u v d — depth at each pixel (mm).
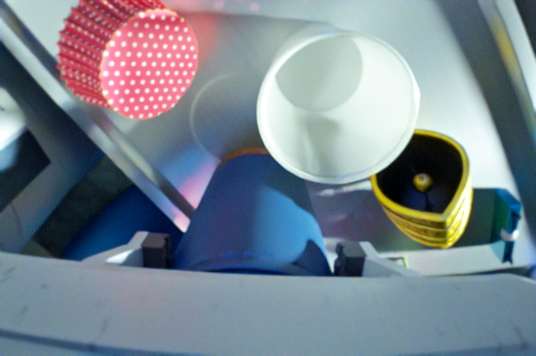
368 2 196
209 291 98
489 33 200
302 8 199
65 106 223
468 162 186
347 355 76
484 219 270
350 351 77
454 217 182
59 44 156
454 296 99
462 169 202
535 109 215
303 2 197
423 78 217
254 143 243
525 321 86
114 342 74
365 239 281
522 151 239
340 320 88
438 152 219
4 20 195
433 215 179
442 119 230
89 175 423
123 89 160
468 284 106
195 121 236
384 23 201
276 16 202
